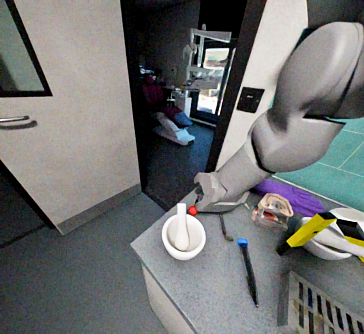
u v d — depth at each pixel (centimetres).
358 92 9.8
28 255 105.1
